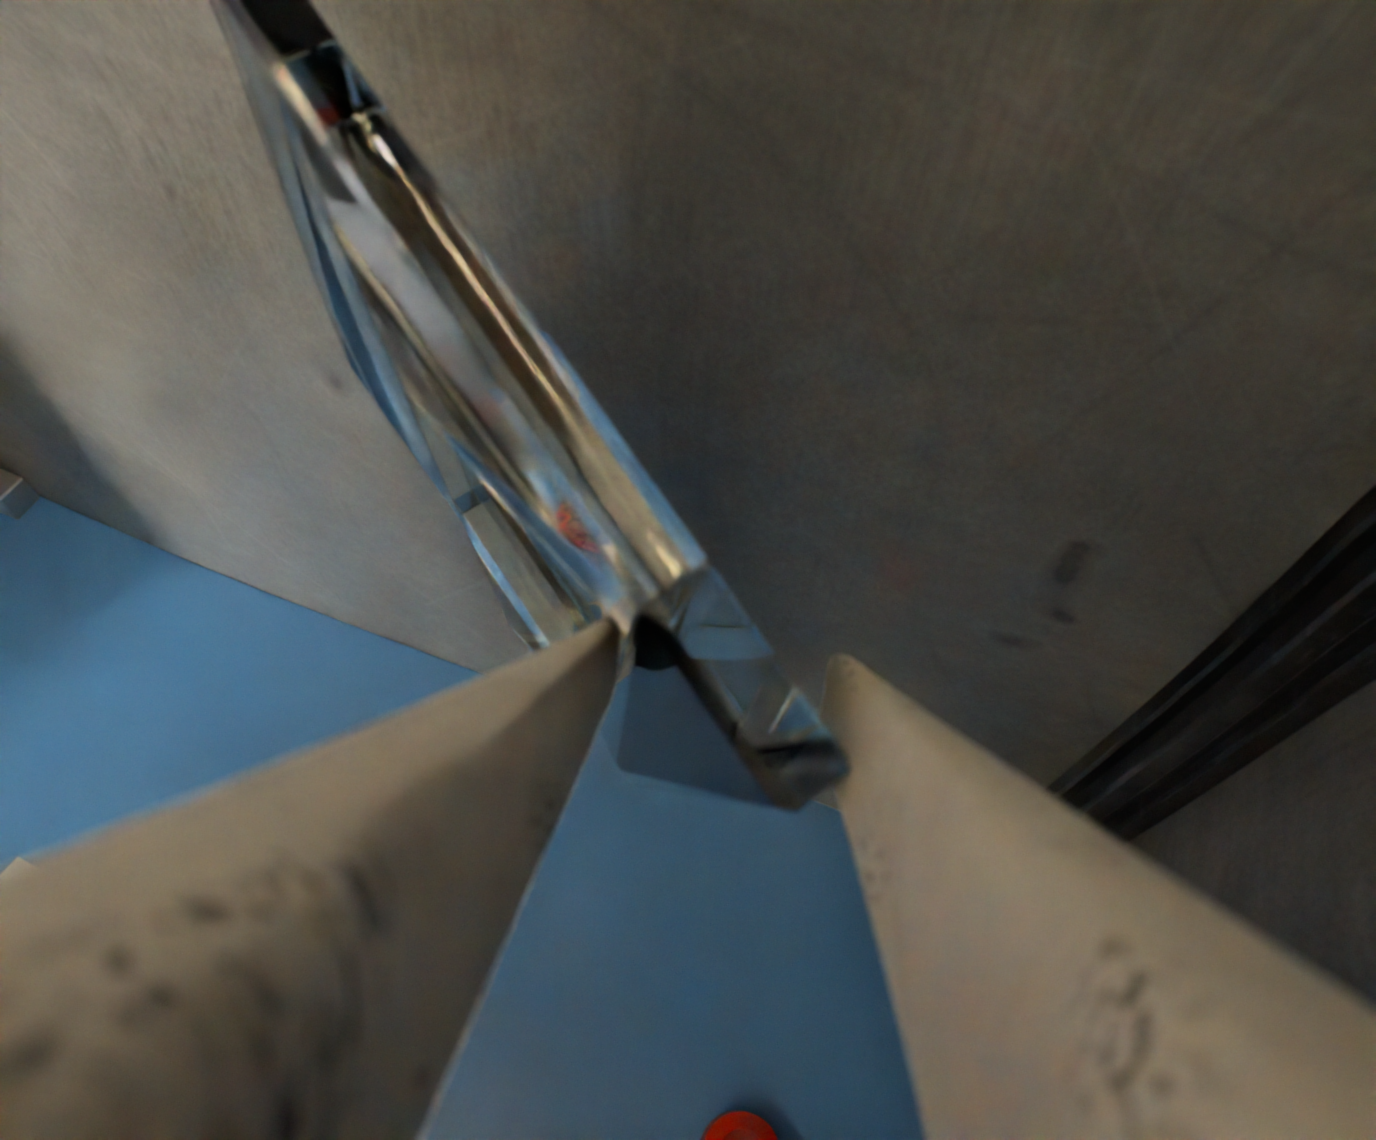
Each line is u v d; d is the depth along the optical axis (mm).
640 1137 415
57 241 343
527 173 231
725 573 354
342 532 468
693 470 307
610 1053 439
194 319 352
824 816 518
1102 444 231
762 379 258
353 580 519
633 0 182
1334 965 202
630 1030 446
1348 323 176
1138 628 285
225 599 595
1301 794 237
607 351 274
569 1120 418
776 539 321
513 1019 446
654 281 244
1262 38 145
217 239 303
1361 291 170
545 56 200
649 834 508
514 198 239
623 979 461
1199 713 266
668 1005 454
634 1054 439
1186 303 189
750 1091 430
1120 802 325
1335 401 192
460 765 50
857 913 486
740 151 203
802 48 177
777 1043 444
